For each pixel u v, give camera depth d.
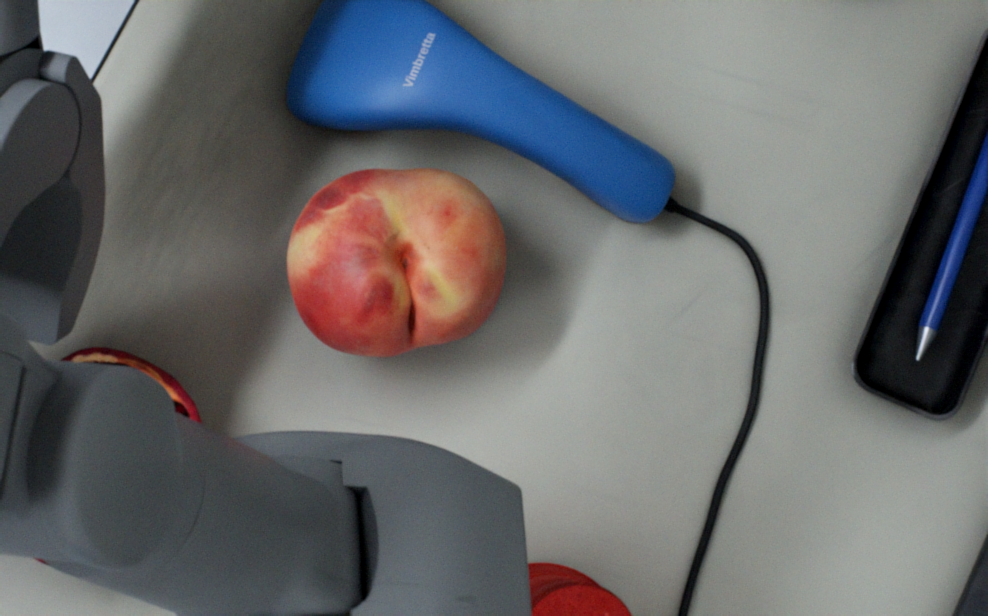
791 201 1.302
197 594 0.968
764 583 1.274
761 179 1.302
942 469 1.292
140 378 0.903
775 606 1.273
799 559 1.277
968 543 1.289
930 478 1.291
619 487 1.272
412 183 1.210
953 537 1.288
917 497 1.289
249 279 1.264
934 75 1.321
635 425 1.277
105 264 1.257
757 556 1.275
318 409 1.259
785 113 1.308
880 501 1.286
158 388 0.912
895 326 1.297
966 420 1.297
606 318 1.283
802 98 1.311
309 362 1.262
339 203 1.201
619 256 1.288
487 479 1.067
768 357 1.290
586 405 1.275
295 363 1.261
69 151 1.105
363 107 1.235
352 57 1.240
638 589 1.266
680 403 1.281
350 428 1.260
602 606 1.151
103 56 1.273
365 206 1.197
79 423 0.877
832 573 1.278
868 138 1.312
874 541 1.283
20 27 1.073
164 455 0.913
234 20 1.281
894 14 1.323
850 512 1.284
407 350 1.227
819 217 1.303
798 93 1.311
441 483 1.050
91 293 1.254
